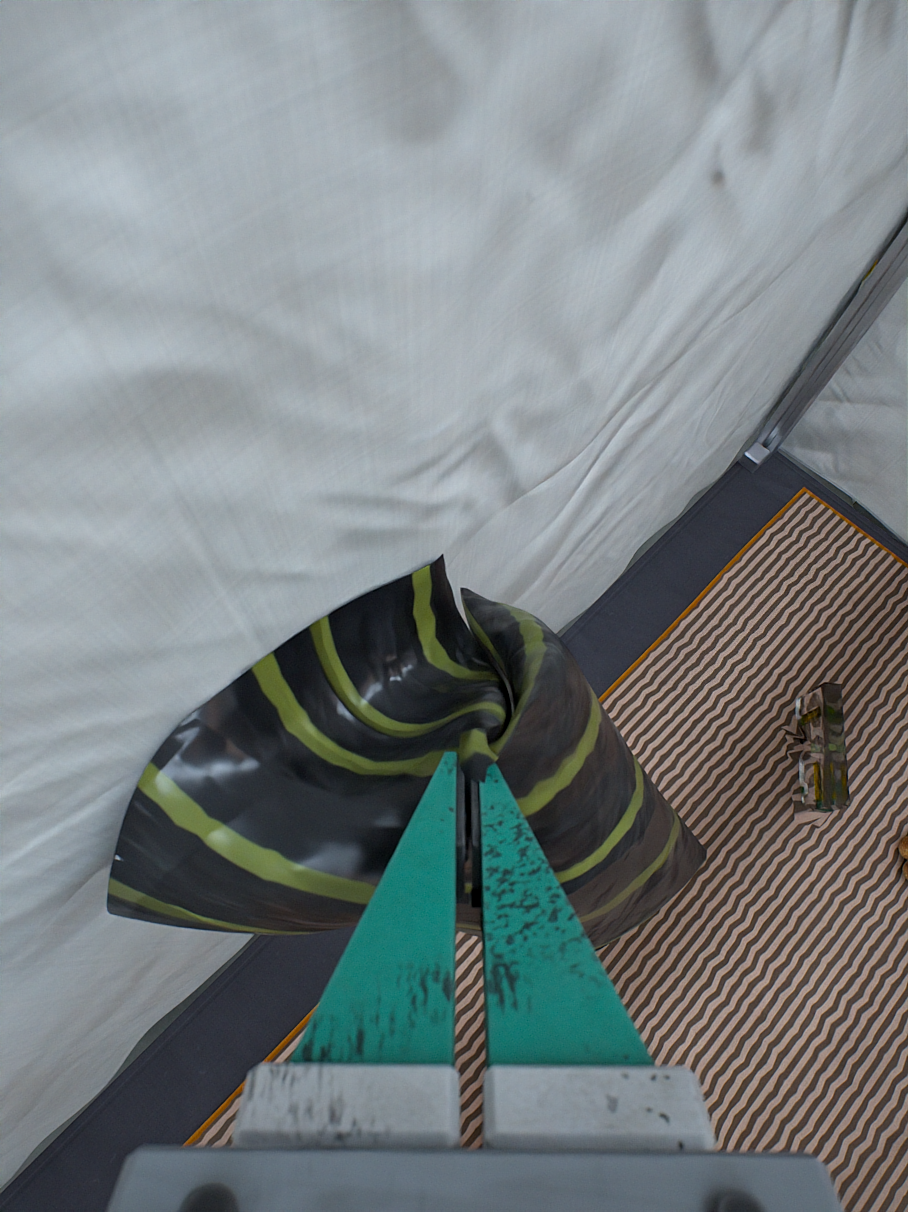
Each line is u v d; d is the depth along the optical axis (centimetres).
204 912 21.8
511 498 30.2
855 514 73.1
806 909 59.2
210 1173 9.2
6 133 7.9
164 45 8.5
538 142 15.1
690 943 58.0
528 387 23.5
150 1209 8.9
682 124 18.4
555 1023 12.3
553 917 14.2
